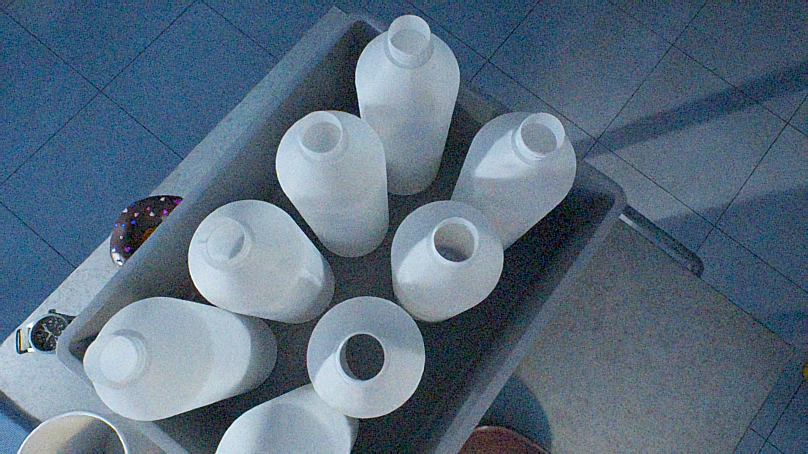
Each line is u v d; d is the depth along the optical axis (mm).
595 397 547
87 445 494
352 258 569
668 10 1632
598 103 1559
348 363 545
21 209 1448
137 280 450
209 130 1511
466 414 423
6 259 1418
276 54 1568
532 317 444
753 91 1579
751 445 1361
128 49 1560
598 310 567
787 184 1517
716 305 571
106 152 1489
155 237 442
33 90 1524
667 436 541
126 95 1528
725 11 1636
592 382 551
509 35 1601
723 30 1621
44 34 1563
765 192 1511
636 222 670
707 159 1528
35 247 1427
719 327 566
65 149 1488
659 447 538
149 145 1497
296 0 1609
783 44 1615
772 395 1389
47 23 1571
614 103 1560
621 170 1515
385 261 569
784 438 1367
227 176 469
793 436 1368
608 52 1596
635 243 584
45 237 1433
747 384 554
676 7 1635
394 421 534
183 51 1563
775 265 1465
